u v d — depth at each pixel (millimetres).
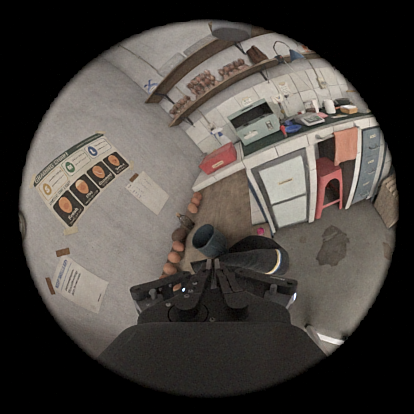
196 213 561
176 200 630
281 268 176
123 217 361
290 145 394
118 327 154
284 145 407
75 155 193
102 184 305
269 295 53
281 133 470
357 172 264
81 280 145
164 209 545
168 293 68
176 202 626
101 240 263
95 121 250
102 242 264
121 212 359
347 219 458
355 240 325
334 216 582
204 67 408
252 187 604
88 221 237
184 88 588
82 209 222
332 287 312
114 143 362
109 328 125
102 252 252
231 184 531
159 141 630
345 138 180
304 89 315
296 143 374
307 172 455
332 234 532
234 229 338
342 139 193
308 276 513
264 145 497
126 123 422
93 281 181
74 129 158
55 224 118
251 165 545
